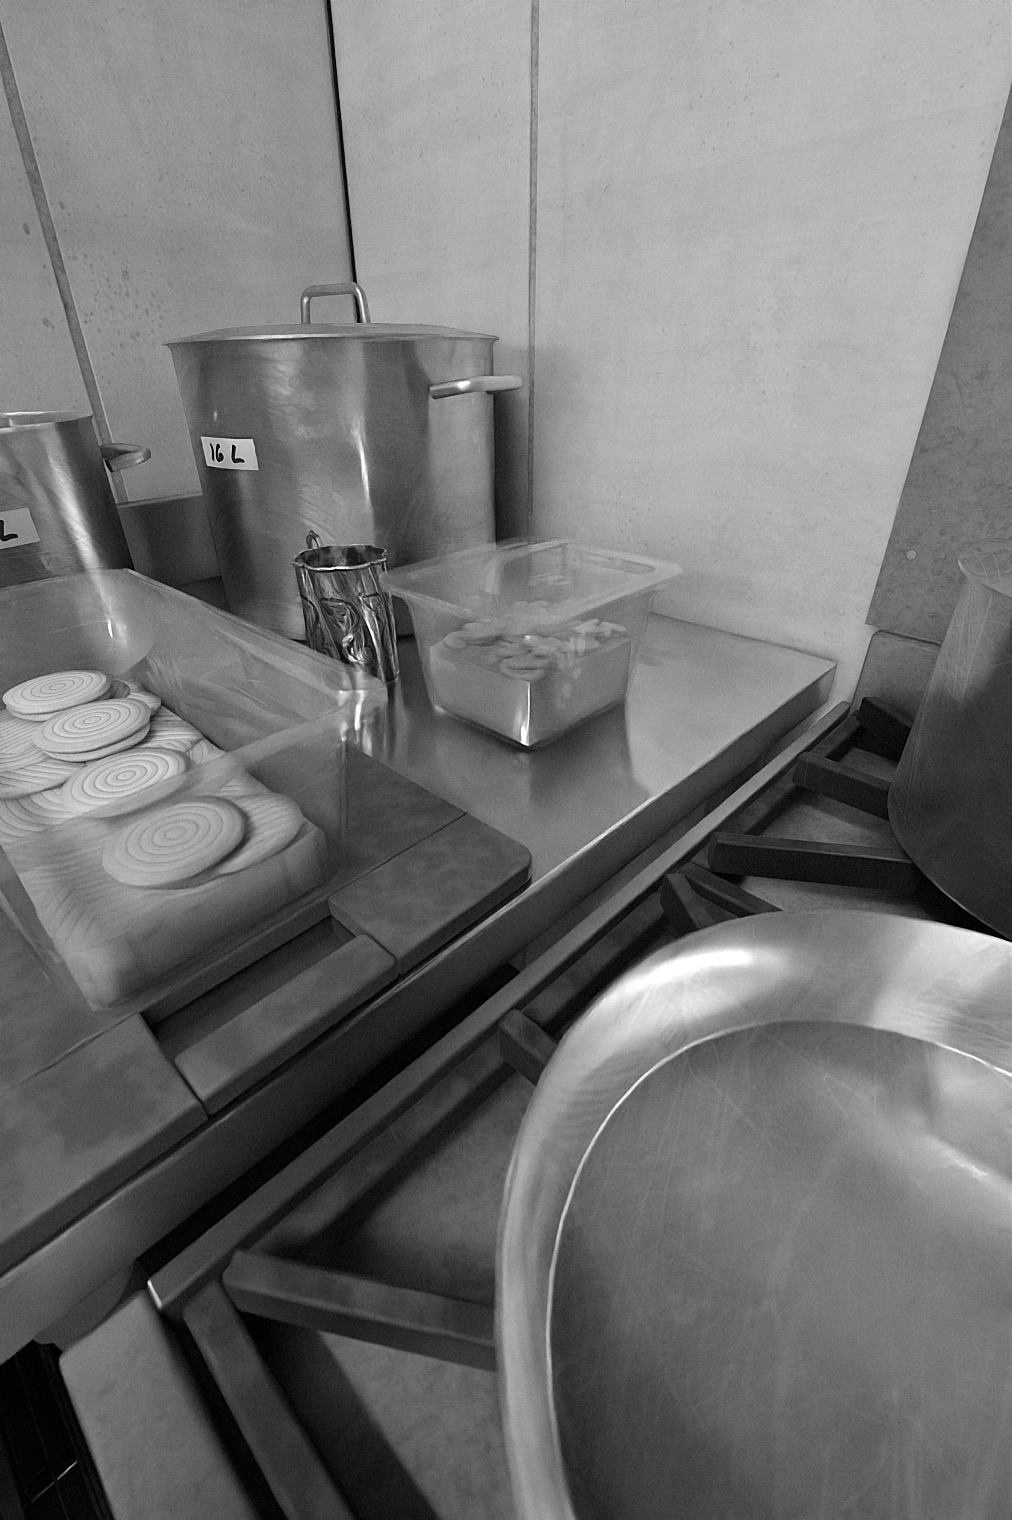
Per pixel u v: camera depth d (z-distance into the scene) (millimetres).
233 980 288
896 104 418
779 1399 168
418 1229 254
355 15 674
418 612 629
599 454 683
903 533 511
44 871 286
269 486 554
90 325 657
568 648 460
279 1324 227
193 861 271
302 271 782
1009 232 401
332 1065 268
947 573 501
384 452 546
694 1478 155
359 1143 265
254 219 725
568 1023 334
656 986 238
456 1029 306
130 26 588
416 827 360
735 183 501
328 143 747
